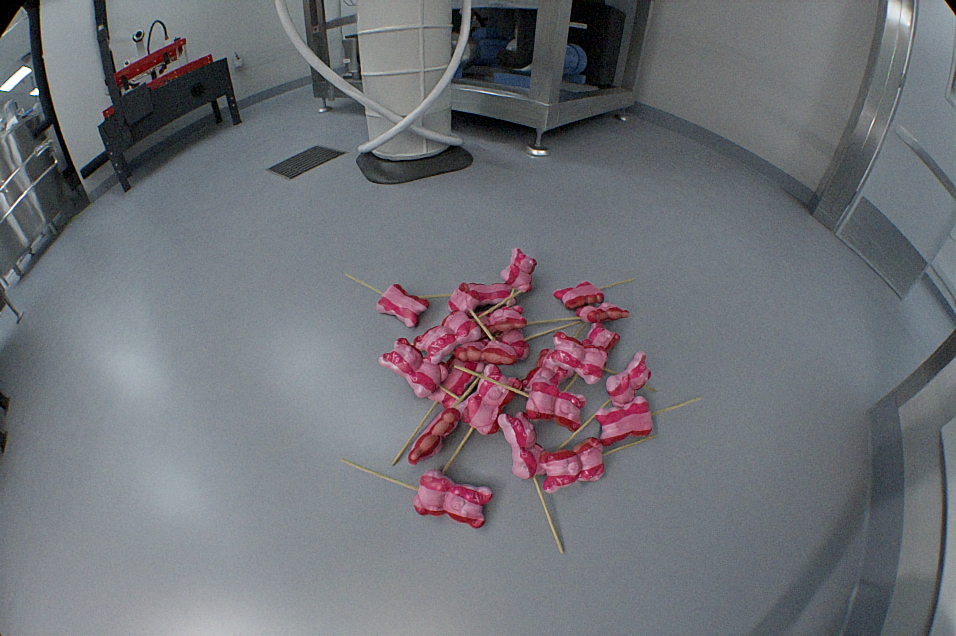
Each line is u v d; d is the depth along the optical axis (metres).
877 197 0.712
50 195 0.750
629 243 0.699
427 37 0.569
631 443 0.404
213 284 0.574
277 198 0.798
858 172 0.761
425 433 0.371
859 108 0.568
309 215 0.730
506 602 0.289
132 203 0.967
